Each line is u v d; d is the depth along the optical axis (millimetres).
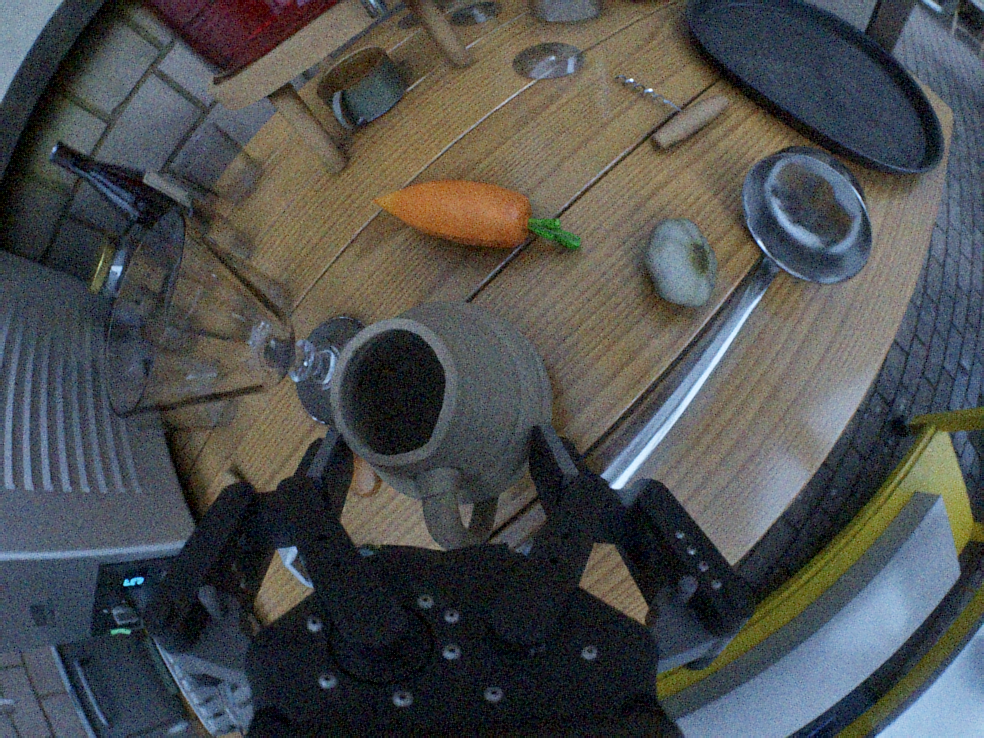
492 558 81
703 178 206
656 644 56
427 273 253
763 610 541
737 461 175
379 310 259
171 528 242
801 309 174
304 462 118
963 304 537
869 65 152
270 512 91
